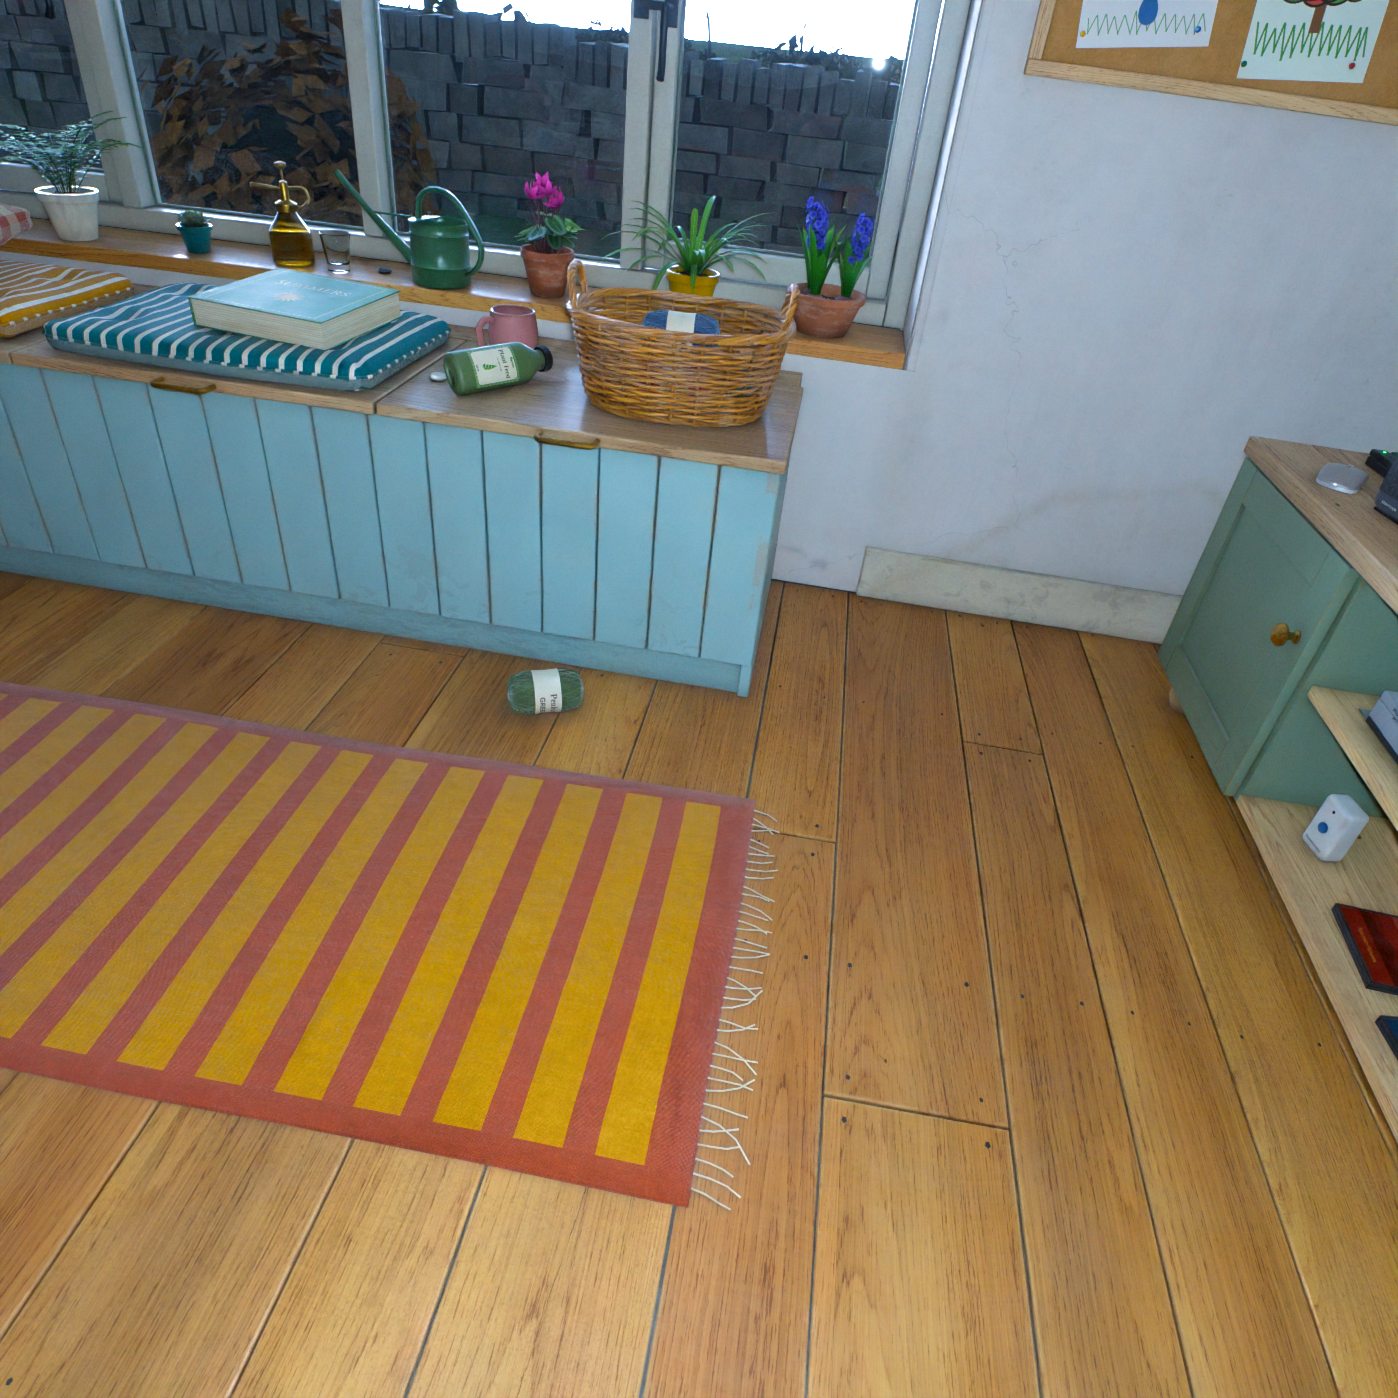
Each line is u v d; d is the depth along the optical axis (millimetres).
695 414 1443
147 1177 894
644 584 1555
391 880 1229
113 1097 956
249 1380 769
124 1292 812
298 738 1447
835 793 1472
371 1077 999
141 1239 849
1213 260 1565
